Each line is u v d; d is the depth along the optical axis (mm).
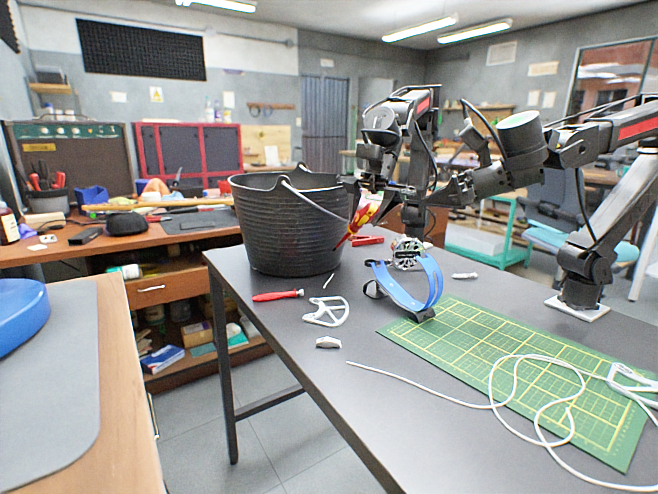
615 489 359
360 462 1283
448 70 6841
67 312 562
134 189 1982
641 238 2783
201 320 1943
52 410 369
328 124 7273
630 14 4479
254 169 3558
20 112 2898
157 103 4878
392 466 381
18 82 3066
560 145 564
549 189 1984
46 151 1675
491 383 504
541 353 573
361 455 438
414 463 385
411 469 378
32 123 1605
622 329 650
